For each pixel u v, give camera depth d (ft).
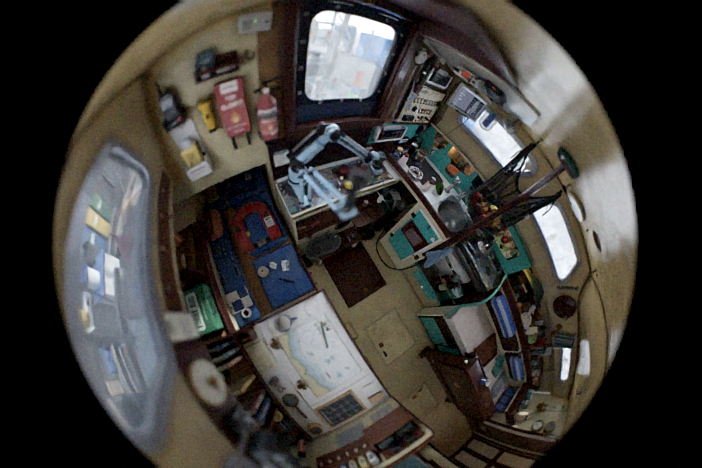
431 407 4.246
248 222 3.980
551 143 1.003
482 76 1.291
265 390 1.929
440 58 1.716
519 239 2.905
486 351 3.707
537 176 1.922
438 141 4.679
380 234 5.990
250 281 3.708
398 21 1.006
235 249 3.888
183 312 1.057
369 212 4.574
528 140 1.725
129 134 0.450
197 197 3.769
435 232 3.788
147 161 0.874
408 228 4.559
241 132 1.797
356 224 4.355
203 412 0.533
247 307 3.266
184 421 0.311
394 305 5.604
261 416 1.329
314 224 4.088
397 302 5.663
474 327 3.983
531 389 2.143
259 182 4.451
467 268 3.810
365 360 2.439
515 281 3.430
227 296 3.177
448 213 4.397
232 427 0.597
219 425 0.545
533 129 1.304
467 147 3.300
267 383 2.030
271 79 1.337
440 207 4.257
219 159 2.065
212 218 3.497
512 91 0.923
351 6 0.713
